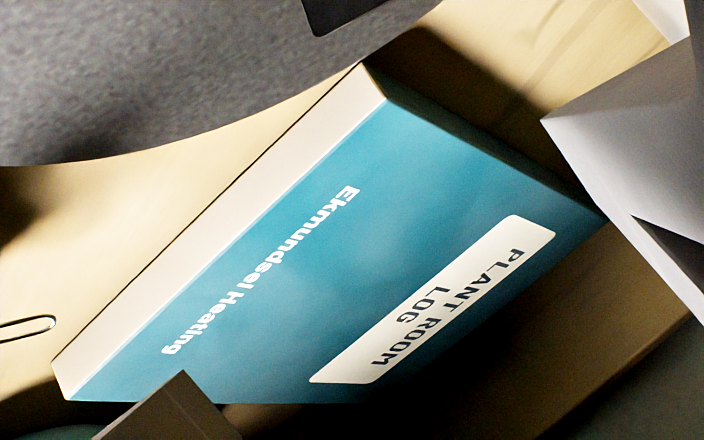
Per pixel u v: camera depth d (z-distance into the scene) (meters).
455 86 0.304
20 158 0.207
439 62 0.288
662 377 0.454
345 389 0.439
